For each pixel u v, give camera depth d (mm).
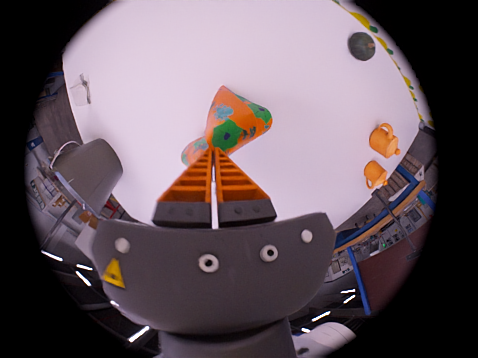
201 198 71
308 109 210
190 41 134
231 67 175
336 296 4272
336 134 232
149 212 608
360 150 243
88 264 3106
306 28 90
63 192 689
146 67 159
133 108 224
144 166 357
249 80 190
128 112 229
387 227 377
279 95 203
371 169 241
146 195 480
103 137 278
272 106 221
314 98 191
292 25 94
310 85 174
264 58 156
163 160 334
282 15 82
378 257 282
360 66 98
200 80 194
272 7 73
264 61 160
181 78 188
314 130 239
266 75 179
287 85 186
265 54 150
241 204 60
